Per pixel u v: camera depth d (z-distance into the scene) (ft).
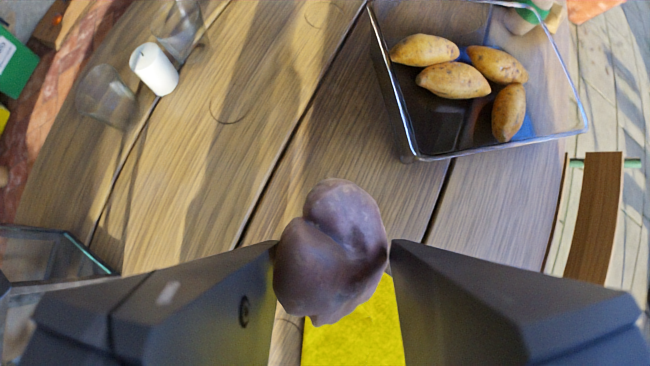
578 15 4.548
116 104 1.256
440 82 1.222
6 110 3.578
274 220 1.197
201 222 1.177
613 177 1.123
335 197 0.347
